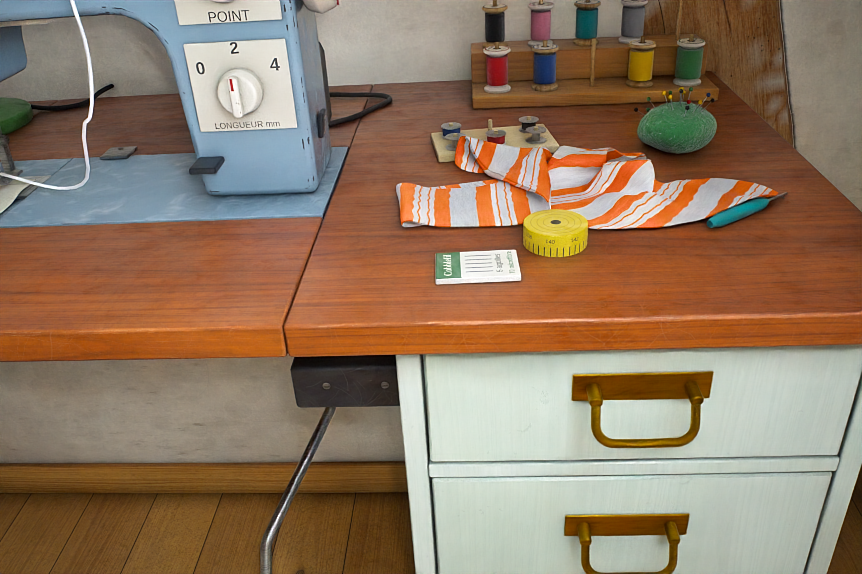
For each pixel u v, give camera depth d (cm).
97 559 130.5
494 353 54.8
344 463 138.1
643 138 73.6
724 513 61.8
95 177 76.9
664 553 64.4
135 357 52.7
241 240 62.5
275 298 54.1
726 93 89.7
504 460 60.0
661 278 53.5
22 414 136.6
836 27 97.6
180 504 140.9
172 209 68.7
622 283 53.2
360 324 50.6
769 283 52.1
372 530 133.1
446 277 54.2
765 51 99.0
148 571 127.8
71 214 69.0
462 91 96.0
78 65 104.4
